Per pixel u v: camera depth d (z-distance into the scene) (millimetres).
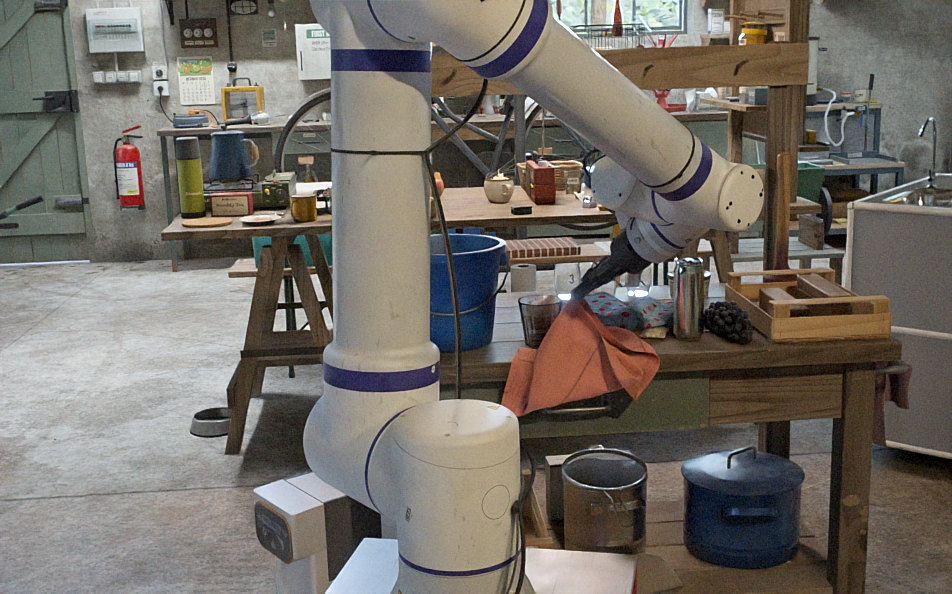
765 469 2354
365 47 1396
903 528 3025
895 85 7305
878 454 3553
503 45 1337
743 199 1642
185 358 4894
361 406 1468
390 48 1397
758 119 4051
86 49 6874
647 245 1889
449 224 3554
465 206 3834
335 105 1438
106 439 3906
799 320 2068
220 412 4051
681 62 2446
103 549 3047
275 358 3884
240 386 3680
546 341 2017
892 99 7324
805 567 2319
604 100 1455
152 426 4026
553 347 2006
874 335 2088
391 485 1400
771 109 2502
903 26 7227
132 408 4235
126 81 6893
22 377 4683
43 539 3121
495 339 2169
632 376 1963
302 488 2448
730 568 2324
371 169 1422
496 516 1365
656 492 3312
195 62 6934
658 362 2019
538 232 6680
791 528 2324
